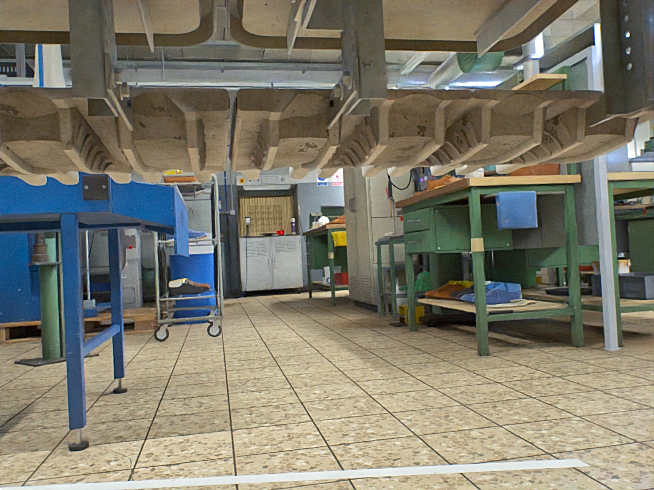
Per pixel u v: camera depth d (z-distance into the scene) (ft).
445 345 10.301
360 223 17.676
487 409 6.033
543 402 6.191
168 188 5.582
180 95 2.221
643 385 6.696
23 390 8.278
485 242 11.163
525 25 3.615
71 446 5.357
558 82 9.657
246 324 15.511
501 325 12.598
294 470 4.576
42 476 4.738
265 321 16.028
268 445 5.231
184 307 16.421
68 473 4.777
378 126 2.489
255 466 4.711
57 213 5.391
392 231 16.950
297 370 8.699
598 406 5.929
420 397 6.682
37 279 16.409
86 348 5.768
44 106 2.177
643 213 17.413
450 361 8.776
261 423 5.953
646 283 9.558
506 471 4.327
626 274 10.966
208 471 4.654
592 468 4.298
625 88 2.396
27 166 2.506
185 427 5.953
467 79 32.942
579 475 4.180
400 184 17.047
